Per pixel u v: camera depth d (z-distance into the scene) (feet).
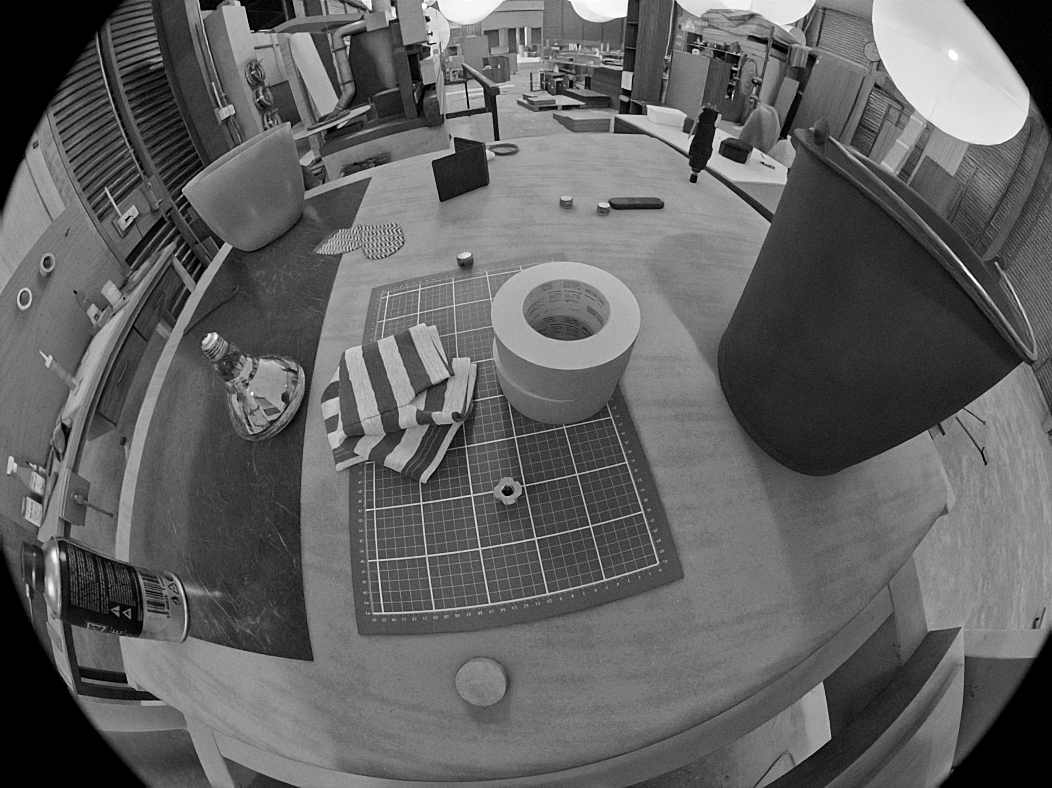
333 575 0.791
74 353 1.535
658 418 1.081
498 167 2.243
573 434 1.047
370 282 1.505
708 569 0.804
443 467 0.990
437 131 5.163
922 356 0.381
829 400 0.659
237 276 1.686
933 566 2.418
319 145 11.661
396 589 0.780
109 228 2.049
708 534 0.862
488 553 0.849
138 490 0.814
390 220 1.851
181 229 4.428
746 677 0.599
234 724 0.379
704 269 1.523
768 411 0.894
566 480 0.966
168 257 2.998
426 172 2.281
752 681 0.590
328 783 0.468
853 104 8.023
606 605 0.771
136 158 2.283
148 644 0.407
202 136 3.800
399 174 2.316
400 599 0.765
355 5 13.461
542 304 1.049
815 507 0.866
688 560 0.825
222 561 0.742
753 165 6.692
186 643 0.509
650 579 0.797
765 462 0.974
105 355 1.719
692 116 11.103
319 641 0.666
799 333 0.682
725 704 0.570
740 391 1.013
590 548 0.854
